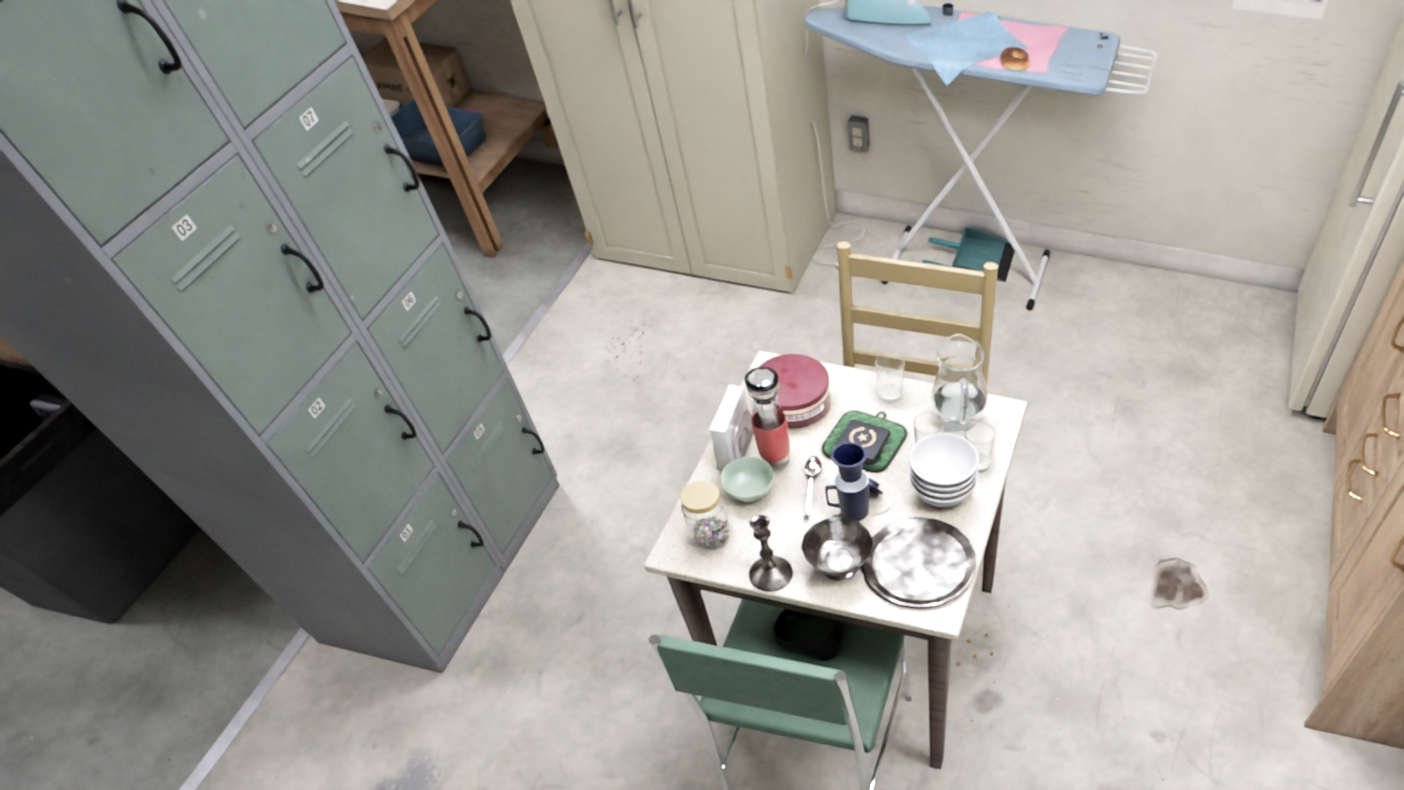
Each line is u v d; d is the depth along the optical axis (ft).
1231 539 10.190
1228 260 12.273
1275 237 11.905
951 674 9.215
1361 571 8.298
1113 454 10.799
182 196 5.652
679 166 10.964
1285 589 9.857
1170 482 10.598
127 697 8.846
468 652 9.204
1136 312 12.120
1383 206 8.882
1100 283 12.409
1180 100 10.839
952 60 9.833
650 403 11.047
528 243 12.566
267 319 6.358
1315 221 11.613
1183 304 12.230
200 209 5.770
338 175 6.657
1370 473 8.476
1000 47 10.006
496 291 12.038
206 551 9.762
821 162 12.061
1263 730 8.976
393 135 7.046
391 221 7.201
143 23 5.277
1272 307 12.248
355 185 6.813
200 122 5.667
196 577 9.586
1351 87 10.308
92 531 8.821
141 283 5.530
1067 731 8.920
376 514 7.717
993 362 11.554
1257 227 11.855
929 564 6.849
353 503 7.449
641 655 9.238
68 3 4.935
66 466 8.459
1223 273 12.442
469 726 8.782
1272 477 10.680
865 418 7.565
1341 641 8.461
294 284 6.501
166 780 8.419
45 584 8.644
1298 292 12.135
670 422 10.894
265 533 7.536
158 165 5.489
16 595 9.152
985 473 7.338
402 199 7.259
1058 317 12.027
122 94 5.243
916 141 12.004
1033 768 8.710
